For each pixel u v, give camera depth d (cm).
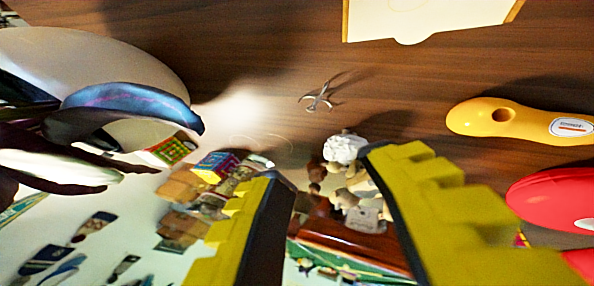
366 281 255.3
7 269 105.2
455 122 13.8
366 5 8.8
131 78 15.2
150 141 19.2
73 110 9.8
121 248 166.4
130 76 15.2
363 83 16.1
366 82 16.0
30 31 12.8
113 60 14.6
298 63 16.5
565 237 25.3
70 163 5.0
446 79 13.9
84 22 20.1
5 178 12.9
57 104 15.5
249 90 20.9
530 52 11.3
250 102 22.4
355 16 9.2
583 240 24.6
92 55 13.7
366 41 13.5
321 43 14.5
